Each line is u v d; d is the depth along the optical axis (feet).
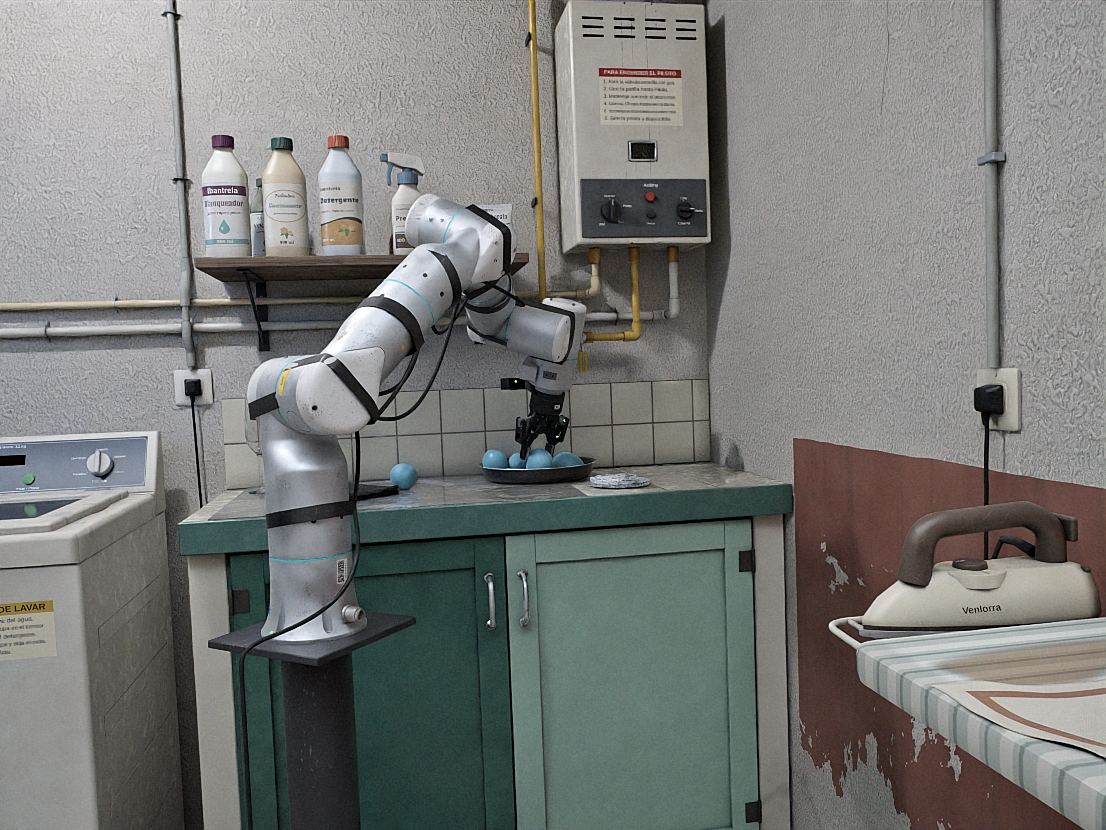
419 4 7.228
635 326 7.310
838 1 5.321
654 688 6.209
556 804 6.121
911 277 4.711
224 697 5.725
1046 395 3.776
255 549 5.601
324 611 4.416
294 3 7.054
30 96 6.744
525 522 5.906
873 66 4.978
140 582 6.093
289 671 4.465
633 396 7.672
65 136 6.801
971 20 4.139
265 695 5.707
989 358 4.033
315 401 4.127
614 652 6.143
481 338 6.236
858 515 5.370
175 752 6.785
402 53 7.223
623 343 7.674
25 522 5.014
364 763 5.869
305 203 6.391
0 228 6.751
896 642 2.947
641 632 6.172
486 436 7.458
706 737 6.297
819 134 5.630
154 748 6.222
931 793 4.750
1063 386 3.678
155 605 6.432
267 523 4.467
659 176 6.969
